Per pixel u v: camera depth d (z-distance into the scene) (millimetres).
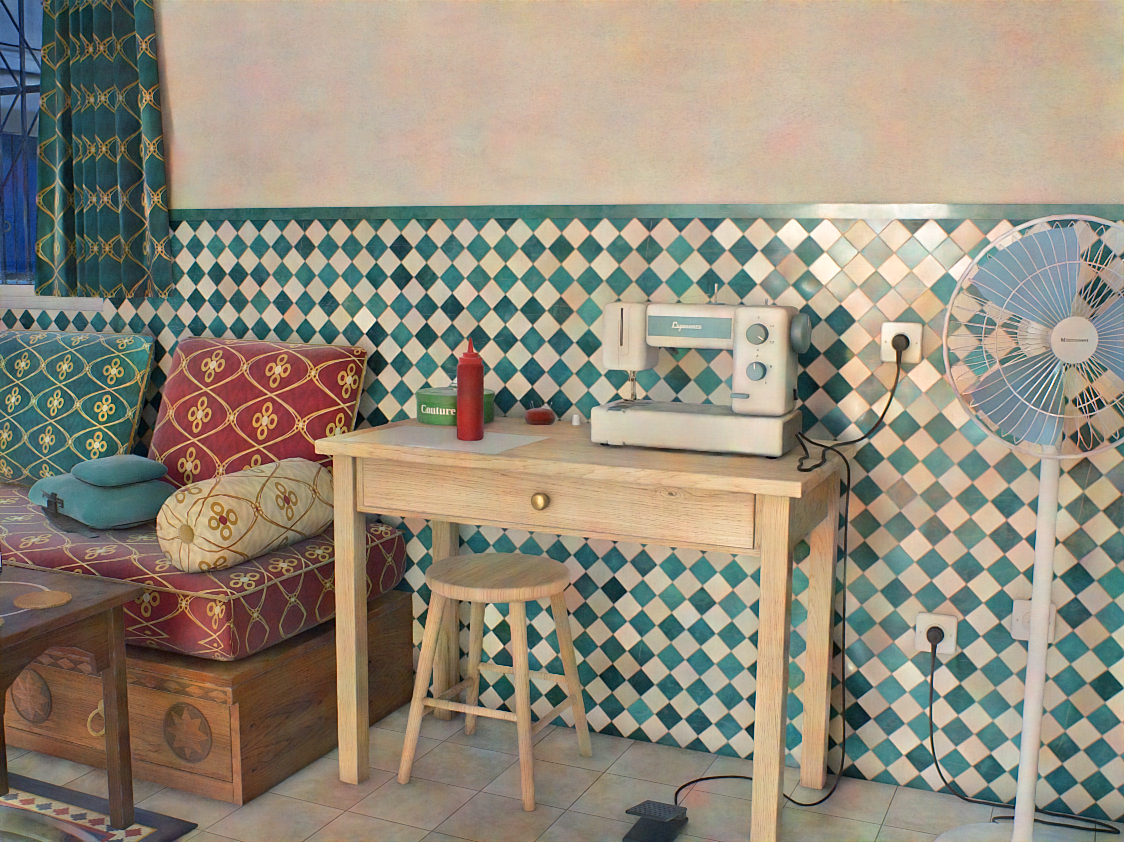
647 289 2681
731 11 2533
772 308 2279
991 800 2496
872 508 2532
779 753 2163
